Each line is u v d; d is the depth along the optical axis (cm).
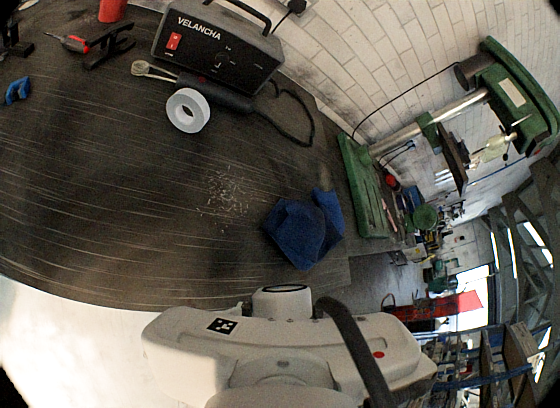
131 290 15.1
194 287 20.7
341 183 66.1
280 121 46.3
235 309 15.8
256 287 26.7
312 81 66.3
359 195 65.7
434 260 835.5
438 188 188.2
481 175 157.3
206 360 6.5
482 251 606.8
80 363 8.2
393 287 279.9
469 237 691.5
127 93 20.7
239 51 28.5
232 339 9.9
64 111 12.1
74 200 12.8
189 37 23.1
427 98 68.8
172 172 23.7
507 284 418.9
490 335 133.7
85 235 13.0
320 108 80.4
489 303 461.4
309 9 36.3
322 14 40.0
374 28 42.4
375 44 48.4
